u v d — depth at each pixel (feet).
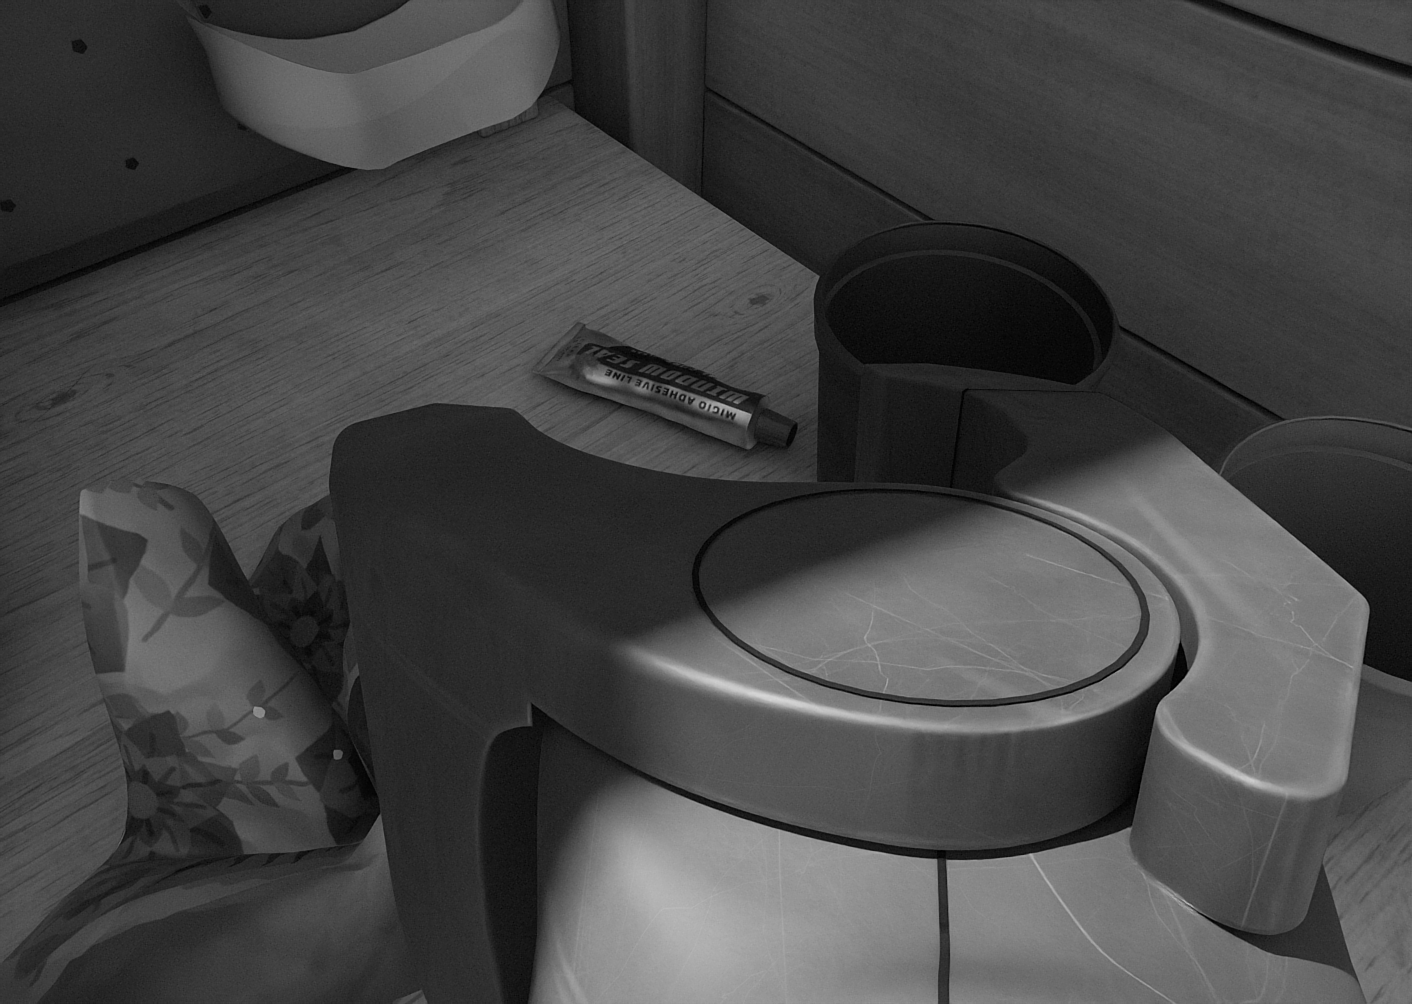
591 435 1.419
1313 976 0.233
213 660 0.967
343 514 0.389
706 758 0.257
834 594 0.286
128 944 0.784
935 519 0.329
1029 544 0.312
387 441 0.443
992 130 1.576
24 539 1.290
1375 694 0.855
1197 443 1.575
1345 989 0.237
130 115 1.466
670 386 1.387
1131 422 0.407
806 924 0.230
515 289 1.622
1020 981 0.207
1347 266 1.285
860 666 0.254
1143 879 0.242
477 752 0.338
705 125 2.086
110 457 1.380
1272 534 0.317
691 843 0.253
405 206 1.760
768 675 0.250
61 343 1.523
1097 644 0.262
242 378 1.481
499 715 0.318
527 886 0.384
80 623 1.211
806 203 1.970
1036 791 0.241
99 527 0.939
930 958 0.220
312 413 1.438
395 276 1.638
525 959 0.391
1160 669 0.252
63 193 1.468
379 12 1.615
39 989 0.785
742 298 1.616
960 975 0.210
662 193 1.798
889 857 0.248
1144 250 1.482
